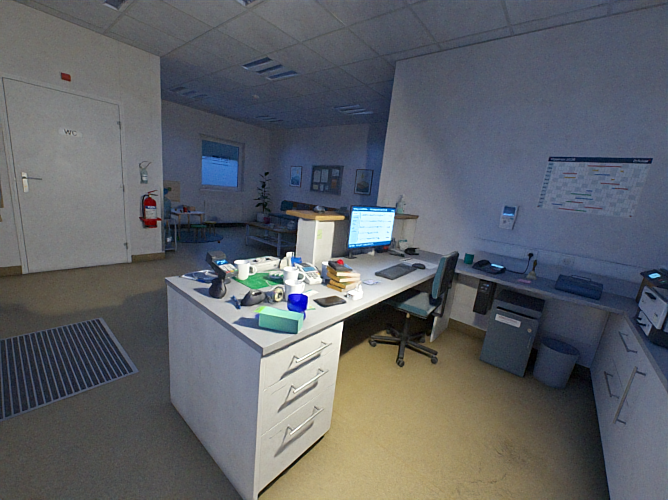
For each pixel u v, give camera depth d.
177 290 1.338
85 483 1.125
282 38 2.791
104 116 3.273
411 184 3.031
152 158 3.748
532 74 2.274
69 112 3.045
